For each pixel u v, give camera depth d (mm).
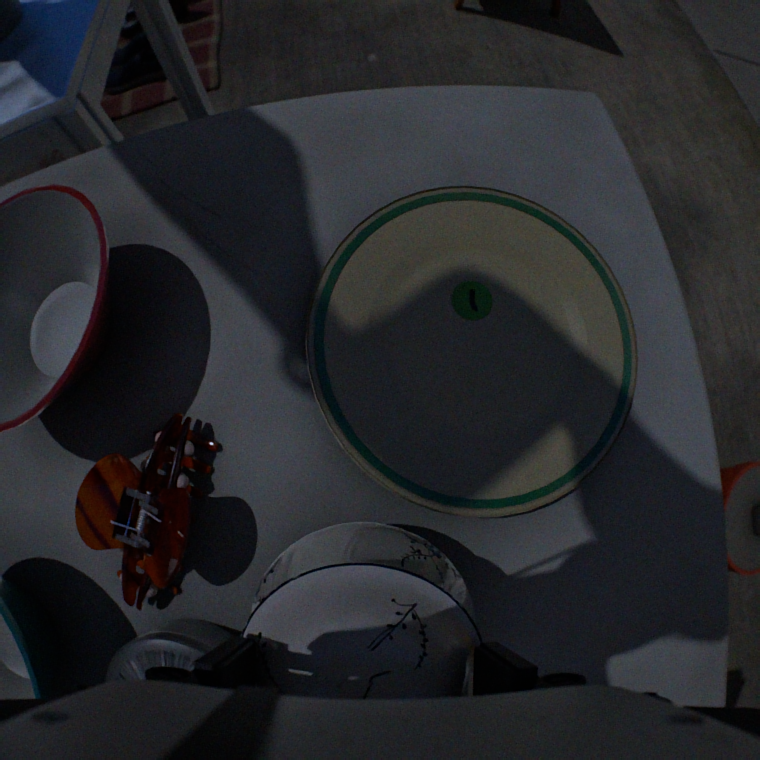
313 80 1120
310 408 221
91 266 205
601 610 208
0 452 209
